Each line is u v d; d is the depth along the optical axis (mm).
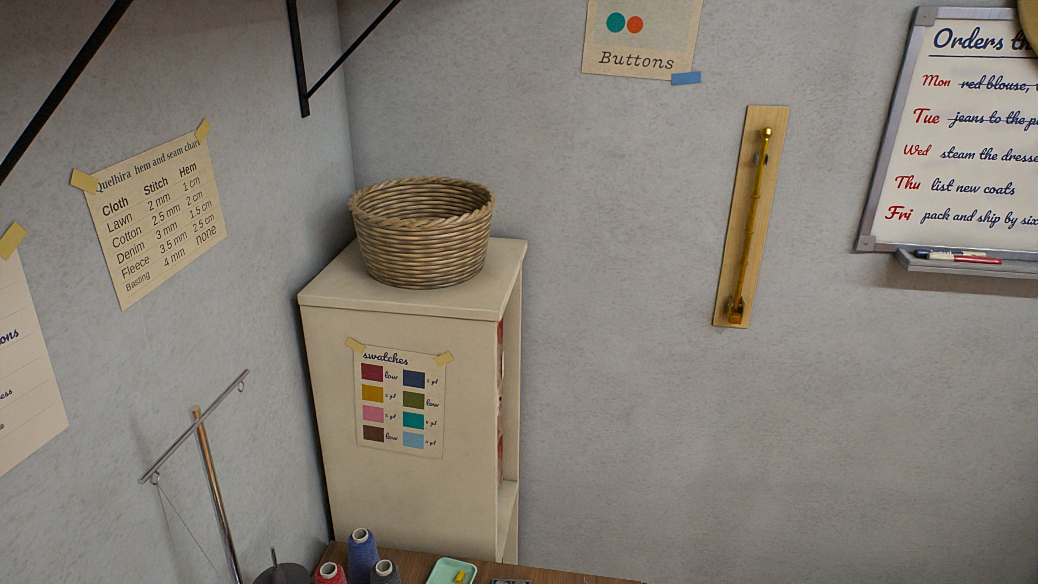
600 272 1323
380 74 1216
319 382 1137
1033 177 1117
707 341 1354
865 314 1277
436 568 1210
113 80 669
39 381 606
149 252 739
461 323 1042
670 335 1360
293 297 1094
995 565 1490
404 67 1204
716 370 1380
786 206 1209
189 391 833
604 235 1287
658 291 1322
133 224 711
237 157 900
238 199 910
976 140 1106
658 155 1204
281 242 1040
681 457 1491
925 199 1160
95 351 673
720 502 1530
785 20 1078
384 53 1198
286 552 1140
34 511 613
